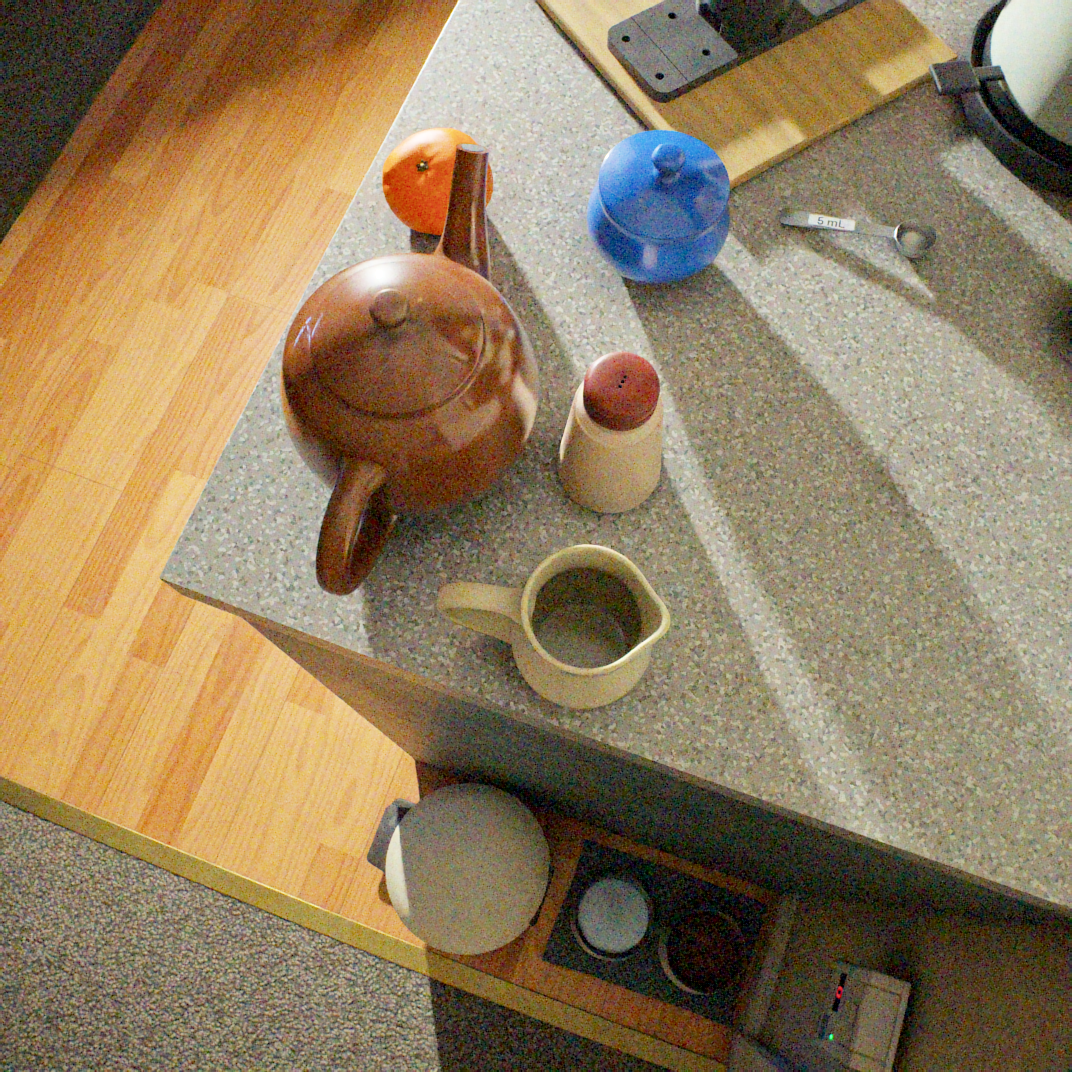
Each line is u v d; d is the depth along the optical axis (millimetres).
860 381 617
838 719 548
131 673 1468
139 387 1623
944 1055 733
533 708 547
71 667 1469
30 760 1423
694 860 1331
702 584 572
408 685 616
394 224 650
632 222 571
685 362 619
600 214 590
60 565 1521
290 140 1791
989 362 623
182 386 1624
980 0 724
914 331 629
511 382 499
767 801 533
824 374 618
